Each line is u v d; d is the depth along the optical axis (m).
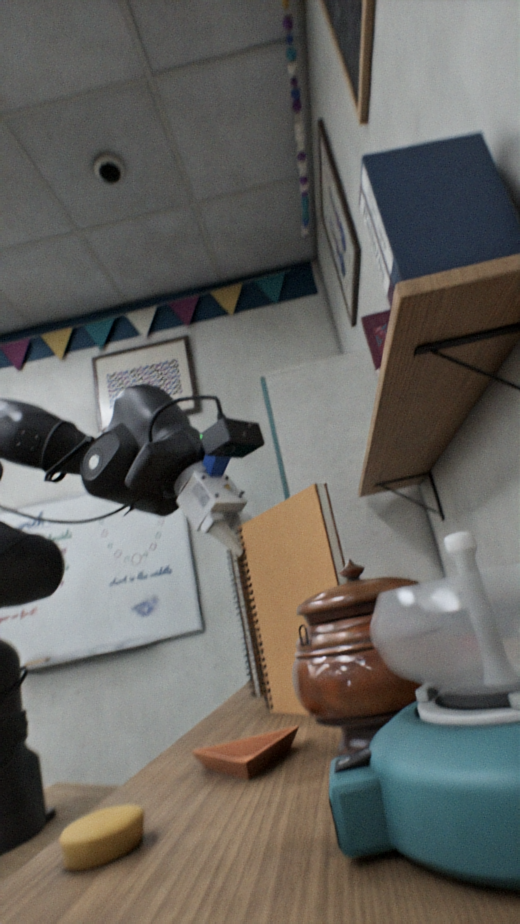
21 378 3.042
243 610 0.729
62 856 0.260
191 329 3.009
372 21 1.083
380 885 0.173
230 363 2.922
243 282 3.059
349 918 0.158
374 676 0.299
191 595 2.578
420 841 0.169
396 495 1.660
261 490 2.700
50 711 2.511
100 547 2.696
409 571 1.592
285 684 0.530
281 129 2.204
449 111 0.819
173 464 0.641
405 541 1.618
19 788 0.595
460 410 1.003
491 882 0.152
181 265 2.881
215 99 2.025
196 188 2.408
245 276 3.069
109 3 1.661
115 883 0.216
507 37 0.614
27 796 0.603
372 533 1.635
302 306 2.972
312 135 2.229
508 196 0.649
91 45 1.765
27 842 0.571
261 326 2.965
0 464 0.947
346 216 1.779
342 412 1.757
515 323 0.699
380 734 0.219
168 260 2.824
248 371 2.896
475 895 0.156
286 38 1.788
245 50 1.878
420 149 0.678
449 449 1.236
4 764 0.586
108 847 0.239
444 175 0.664
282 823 0.243
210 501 0.612
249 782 0.319
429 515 1.613
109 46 1.778
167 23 1.749
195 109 2.048
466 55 0.723
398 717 0.220
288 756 0.360
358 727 0.321
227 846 0.230
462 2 0.701
